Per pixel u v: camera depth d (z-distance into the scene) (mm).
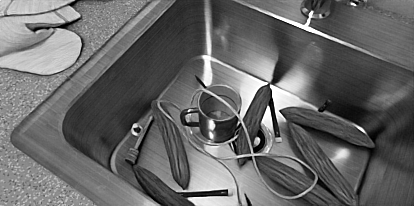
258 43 563
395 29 479
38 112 397
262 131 575
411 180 379
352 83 513
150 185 486
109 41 463
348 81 515
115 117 513
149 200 339
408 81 453
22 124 387
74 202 339
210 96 539
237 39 586
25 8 483
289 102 610
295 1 514
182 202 473
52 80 429
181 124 583
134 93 533
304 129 546
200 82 594
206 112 579
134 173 505
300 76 568
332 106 580
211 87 516
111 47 459
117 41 465
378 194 439
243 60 622
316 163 510
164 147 558
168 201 472
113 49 457
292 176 489
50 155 366
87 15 499
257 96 574
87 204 338
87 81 425
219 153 552
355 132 539
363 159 545
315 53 509
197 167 538
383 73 467
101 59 446
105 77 445
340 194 474
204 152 548
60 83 426
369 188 478
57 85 424
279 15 496
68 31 470
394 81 467
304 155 531
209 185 521
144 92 561
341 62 494
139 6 511
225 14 554
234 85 632
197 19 588
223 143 557
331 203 471
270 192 514
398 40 466
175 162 508
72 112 414
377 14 495
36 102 410
